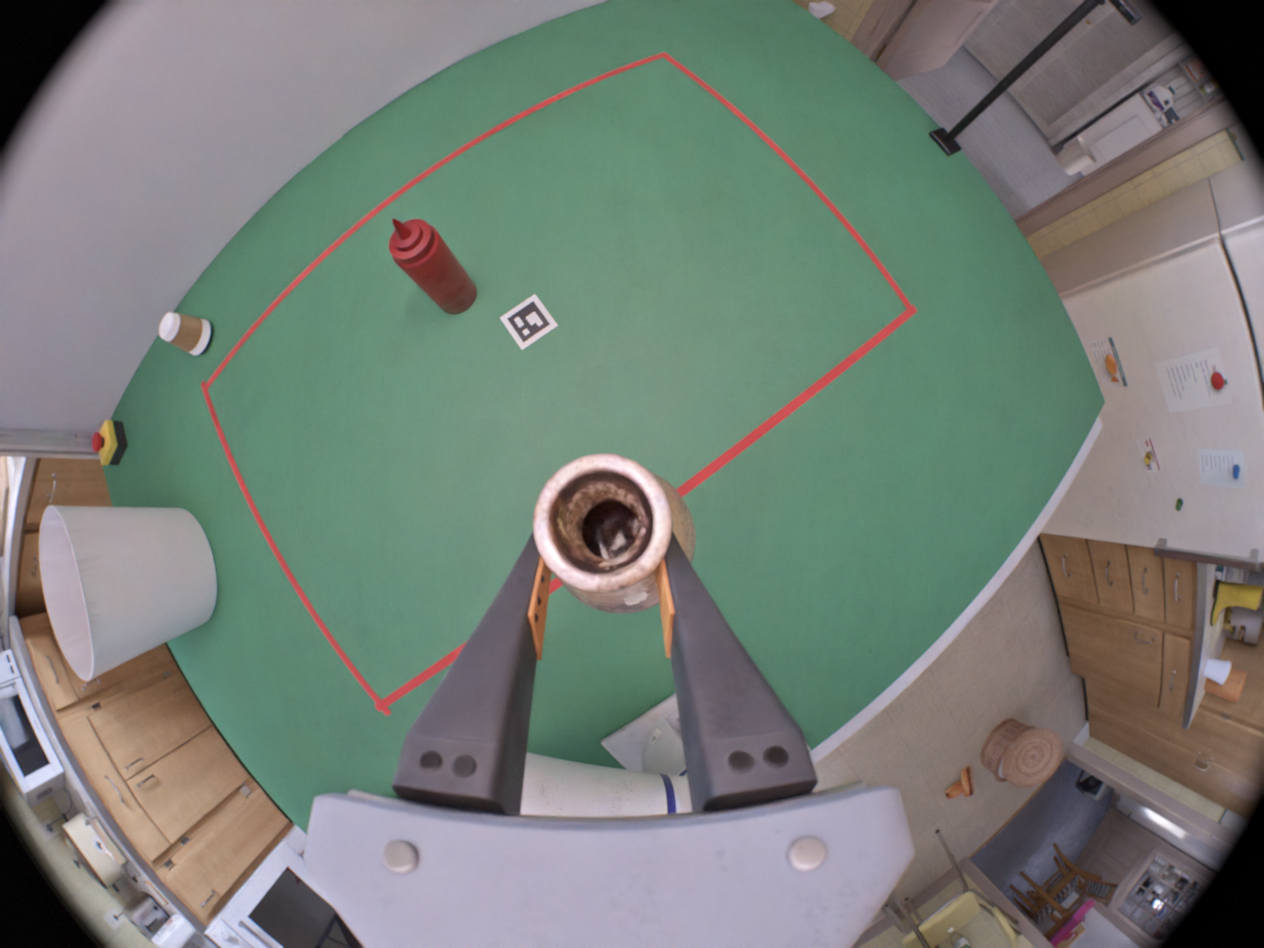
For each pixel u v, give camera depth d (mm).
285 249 534
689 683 89
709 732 76
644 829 53
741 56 561
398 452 547
